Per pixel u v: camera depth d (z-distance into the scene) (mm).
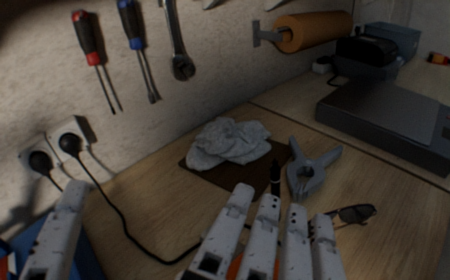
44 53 265
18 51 225
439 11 2025
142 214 395
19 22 208
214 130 578
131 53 402
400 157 513
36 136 296
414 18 2264
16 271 203
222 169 489
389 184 451
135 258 324
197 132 608
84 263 237
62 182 373
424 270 300
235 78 673
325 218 153
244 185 154
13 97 244
